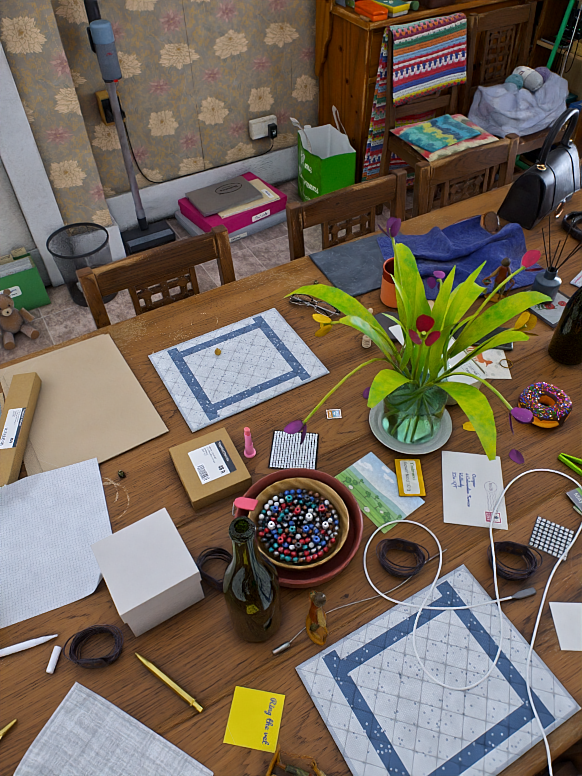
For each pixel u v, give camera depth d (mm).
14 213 2485
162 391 1301
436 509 1093
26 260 2568
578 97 3190
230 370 1334
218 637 942
